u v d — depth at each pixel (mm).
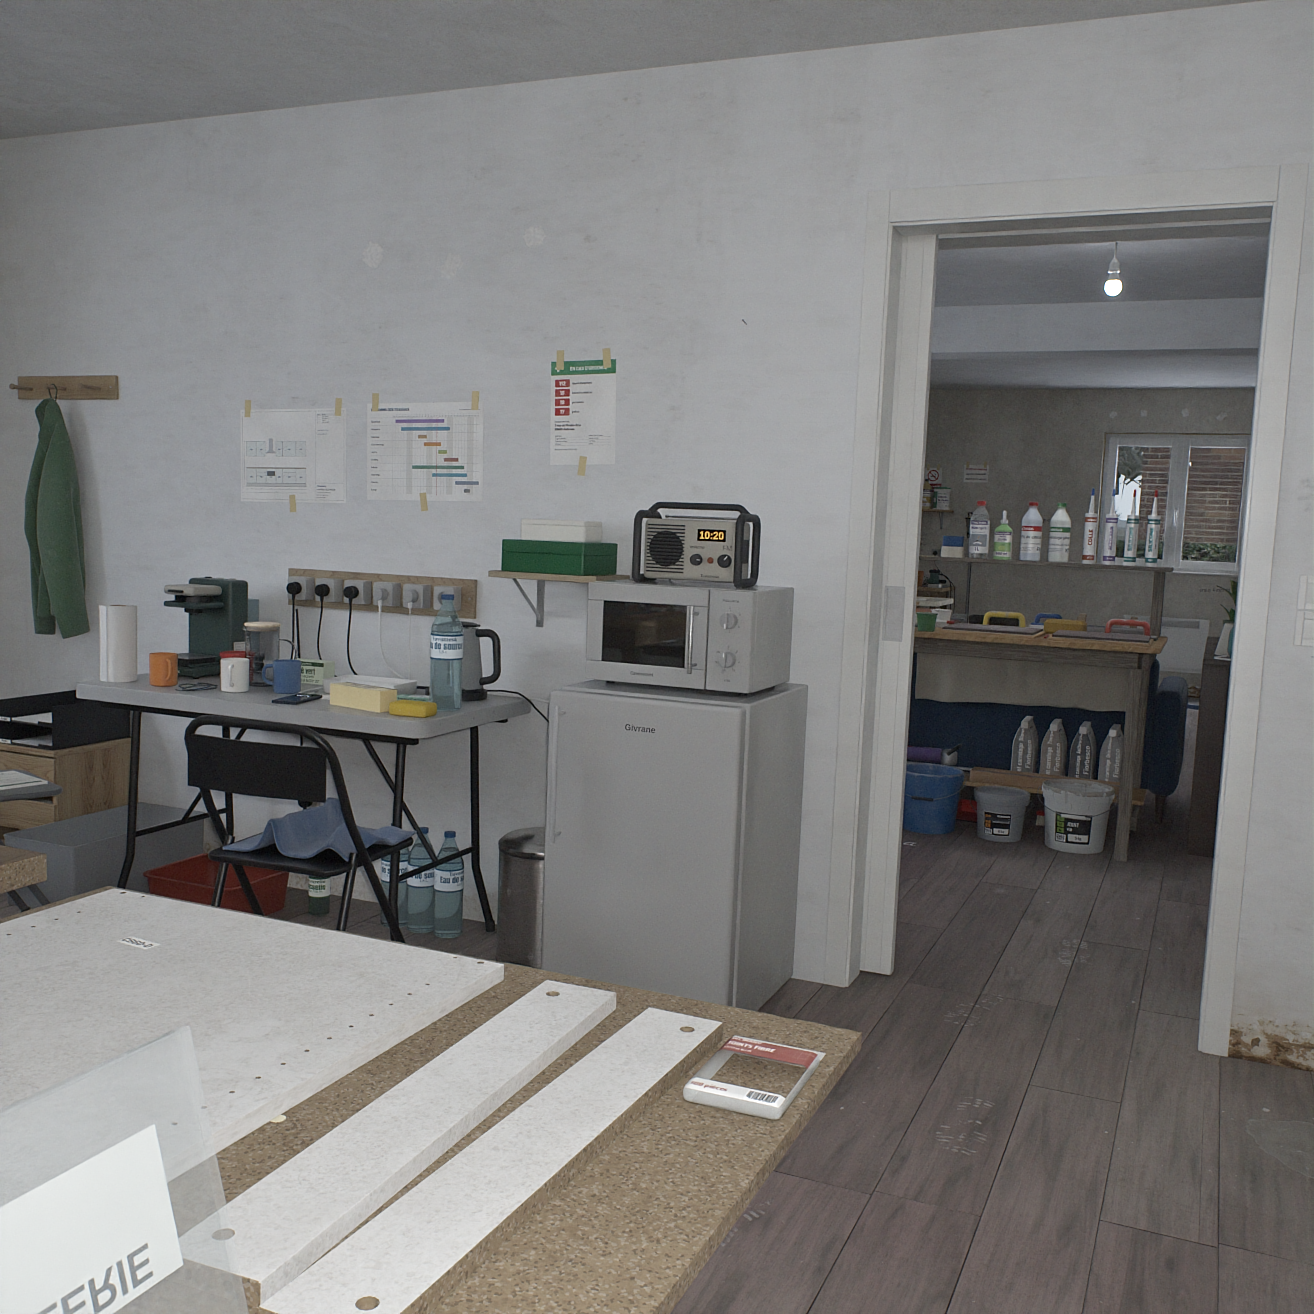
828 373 3480
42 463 4520
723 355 3593
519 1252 887
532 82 3753
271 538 4265
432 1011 1277
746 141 3515
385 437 4054
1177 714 5736
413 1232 873
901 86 3340
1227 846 3174
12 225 4601
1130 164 3142
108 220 4425
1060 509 5668
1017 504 11199
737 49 3438
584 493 3798
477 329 3893
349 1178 940
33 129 4446
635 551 3309
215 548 4361
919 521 3558
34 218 4557
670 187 3613
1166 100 3098
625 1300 837
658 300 3655
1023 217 3248
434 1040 1237
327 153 4051
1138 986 3702
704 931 3078
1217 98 3055
